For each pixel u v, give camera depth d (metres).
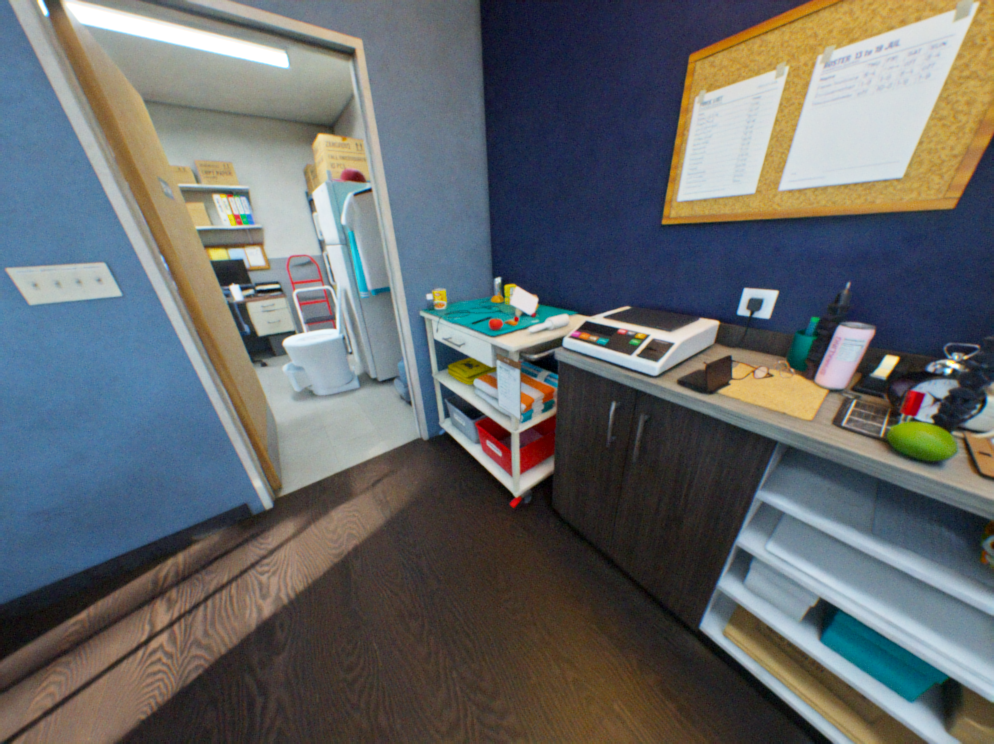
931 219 0.674
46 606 1.213
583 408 1.079
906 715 0.631
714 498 0.793
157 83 2.599
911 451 0.509
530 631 1.068
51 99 0.893
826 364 0.725
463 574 1.258
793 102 0.775
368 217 2.225
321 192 2.386
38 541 1.153
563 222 1.450
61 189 0.949
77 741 0.875
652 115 1.039
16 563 1.137
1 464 1.045
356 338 2.933
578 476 1.207
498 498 1.612
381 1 1.262
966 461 0.510
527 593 1.181
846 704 0.771
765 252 0.908
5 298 0.950
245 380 1.745
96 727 0.899
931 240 0.681
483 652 1.020
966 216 0.640
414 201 1.581
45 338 1.019
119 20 1.767
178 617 1.159
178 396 1.264
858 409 0.655
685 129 0.967
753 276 0.946
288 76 2.590
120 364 1.139
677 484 0.867
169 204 1.385
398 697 0.929
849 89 0.702
